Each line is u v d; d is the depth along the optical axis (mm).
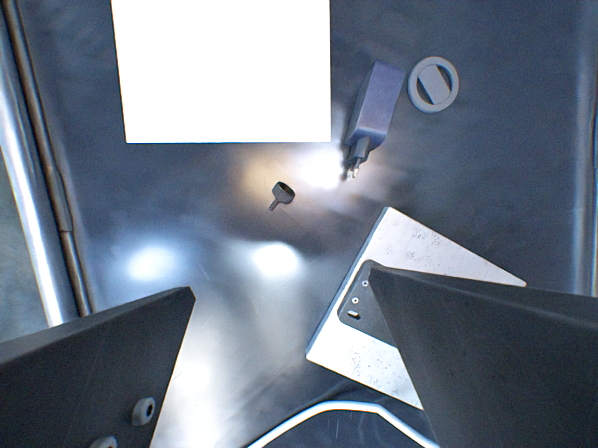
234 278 249
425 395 71
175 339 86
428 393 69
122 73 218
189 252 242
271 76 229
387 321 95
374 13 231
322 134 239
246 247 246
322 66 232
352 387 275
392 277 87
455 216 262
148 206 234
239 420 268
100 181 228
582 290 286
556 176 266
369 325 240
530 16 243
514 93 251
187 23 218
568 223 274
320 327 254
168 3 215
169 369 80
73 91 217
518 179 263
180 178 233
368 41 233
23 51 207
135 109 222
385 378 260
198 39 220
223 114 229
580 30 249
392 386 262
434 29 237
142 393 65
